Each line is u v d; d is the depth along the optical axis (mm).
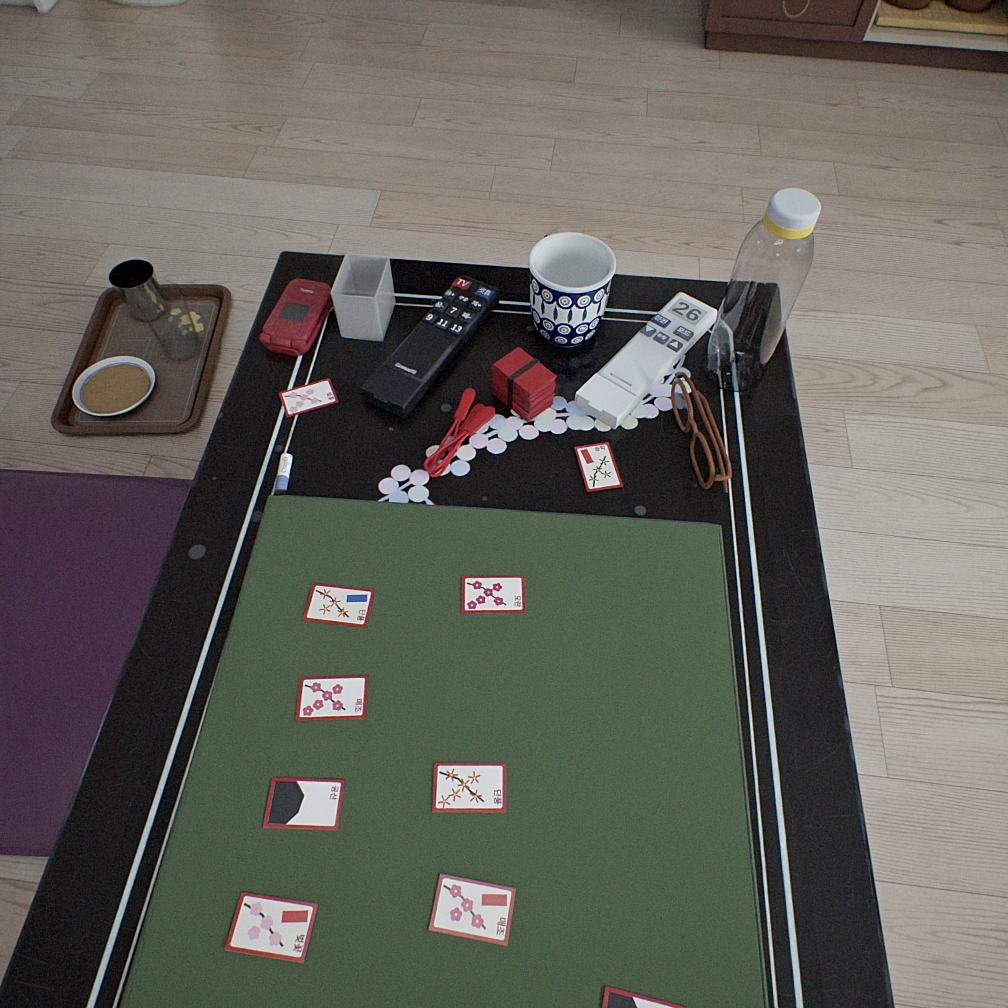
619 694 598
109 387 1135
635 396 754
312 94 1632
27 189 1436
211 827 540
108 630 892
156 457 1097
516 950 502
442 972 494
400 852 533
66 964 501
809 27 1654
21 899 785
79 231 1371
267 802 550
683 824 546
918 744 888
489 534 677
